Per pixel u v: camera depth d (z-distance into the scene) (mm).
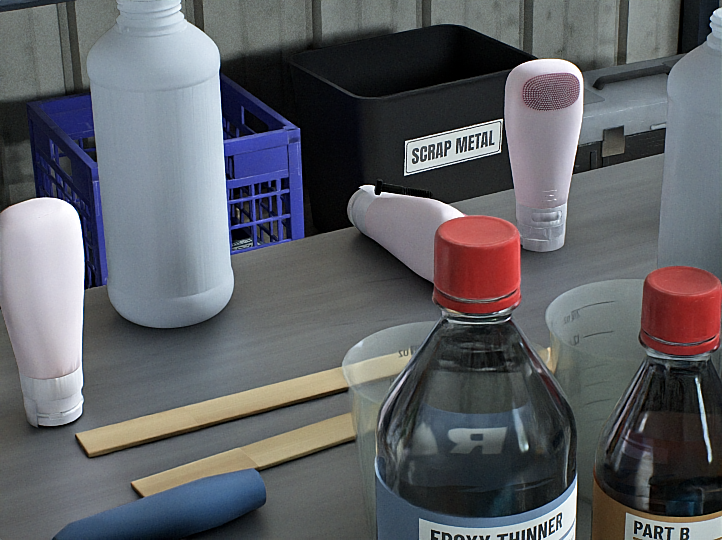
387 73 2912
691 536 750
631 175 1372
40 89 2819
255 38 2978
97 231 2452
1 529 923
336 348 1108
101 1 2814
